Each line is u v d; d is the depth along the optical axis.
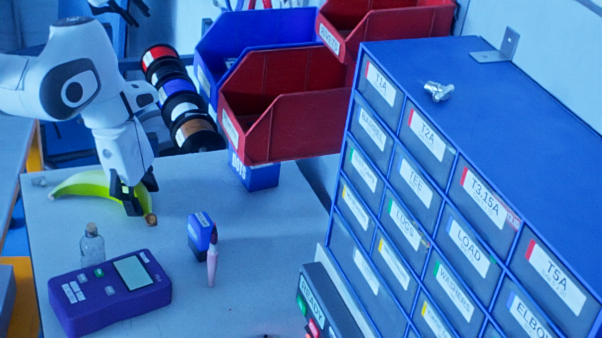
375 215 0.938
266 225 1.396
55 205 1.364
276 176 1.482
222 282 1.259
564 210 0.674
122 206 1.386
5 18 3.036
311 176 1.584
